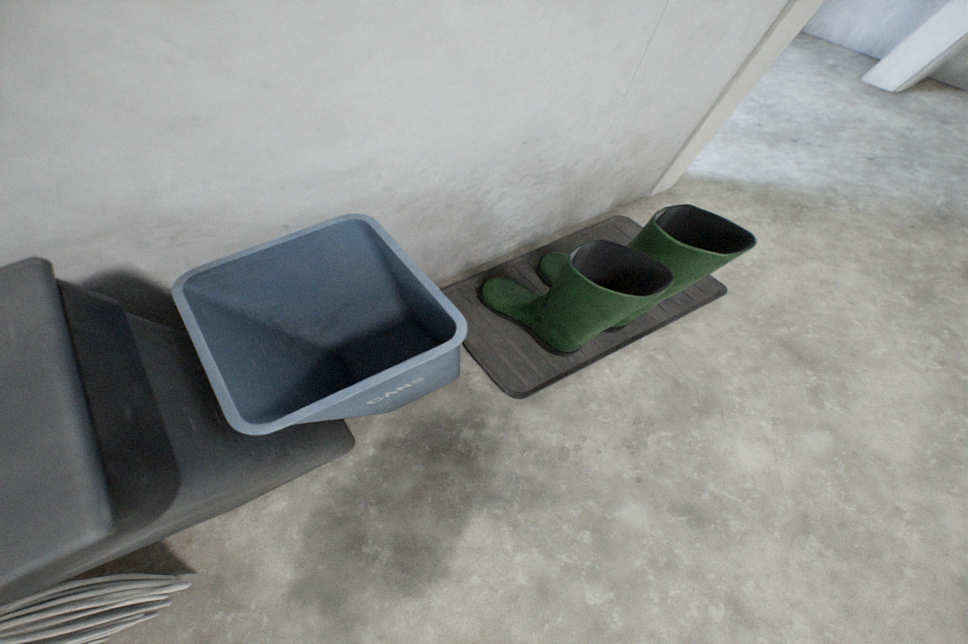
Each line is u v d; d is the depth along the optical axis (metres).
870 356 0.719
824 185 0.958
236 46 0.266
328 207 0.456
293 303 0.528
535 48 0.387
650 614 0.531
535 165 0.588
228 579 0.565
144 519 0.218
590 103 0.511
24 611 0.402
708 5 0.447
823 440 0.643
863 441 0.641
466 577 0.558
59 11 0.212
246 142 0.333
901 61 1.099
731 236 0.413
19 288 0.248
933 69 1.111
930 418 0.657
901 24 1.169
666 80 0.546
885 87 1.160
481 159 0.511
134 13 0.227
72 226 0.328
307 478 0.634
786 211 0.916
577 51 0.417
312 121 0.344
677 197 0.950
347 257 0.490
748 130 1.080
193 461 0.273
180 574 0.570
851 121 1.088
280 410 0.379
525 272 0.801
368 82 0.336
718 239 0.432
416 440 0.662
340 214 0.478
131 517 0.207
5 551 0.171
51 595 0.430
